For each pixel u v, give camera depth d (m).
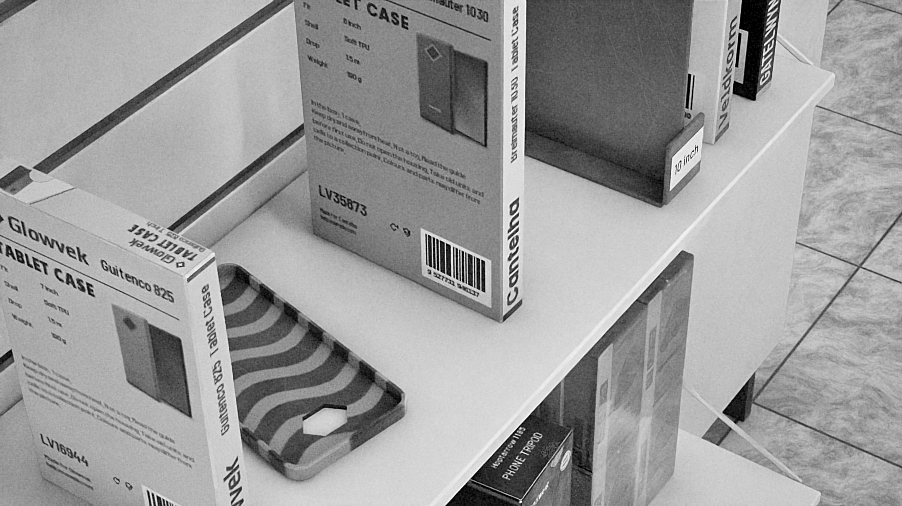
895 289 2.508
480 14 0.908
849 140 2.787
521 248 1.015
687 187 1.131
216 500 0.850
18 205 0.806
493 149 0.956
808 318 2.463
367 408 0.975
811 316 2.466
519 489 1.148
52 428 0.906
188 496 0.863
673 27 1.055
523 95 0.948
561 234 1.096
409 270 1.059
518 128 0.958
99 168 0.980
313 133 1.046
